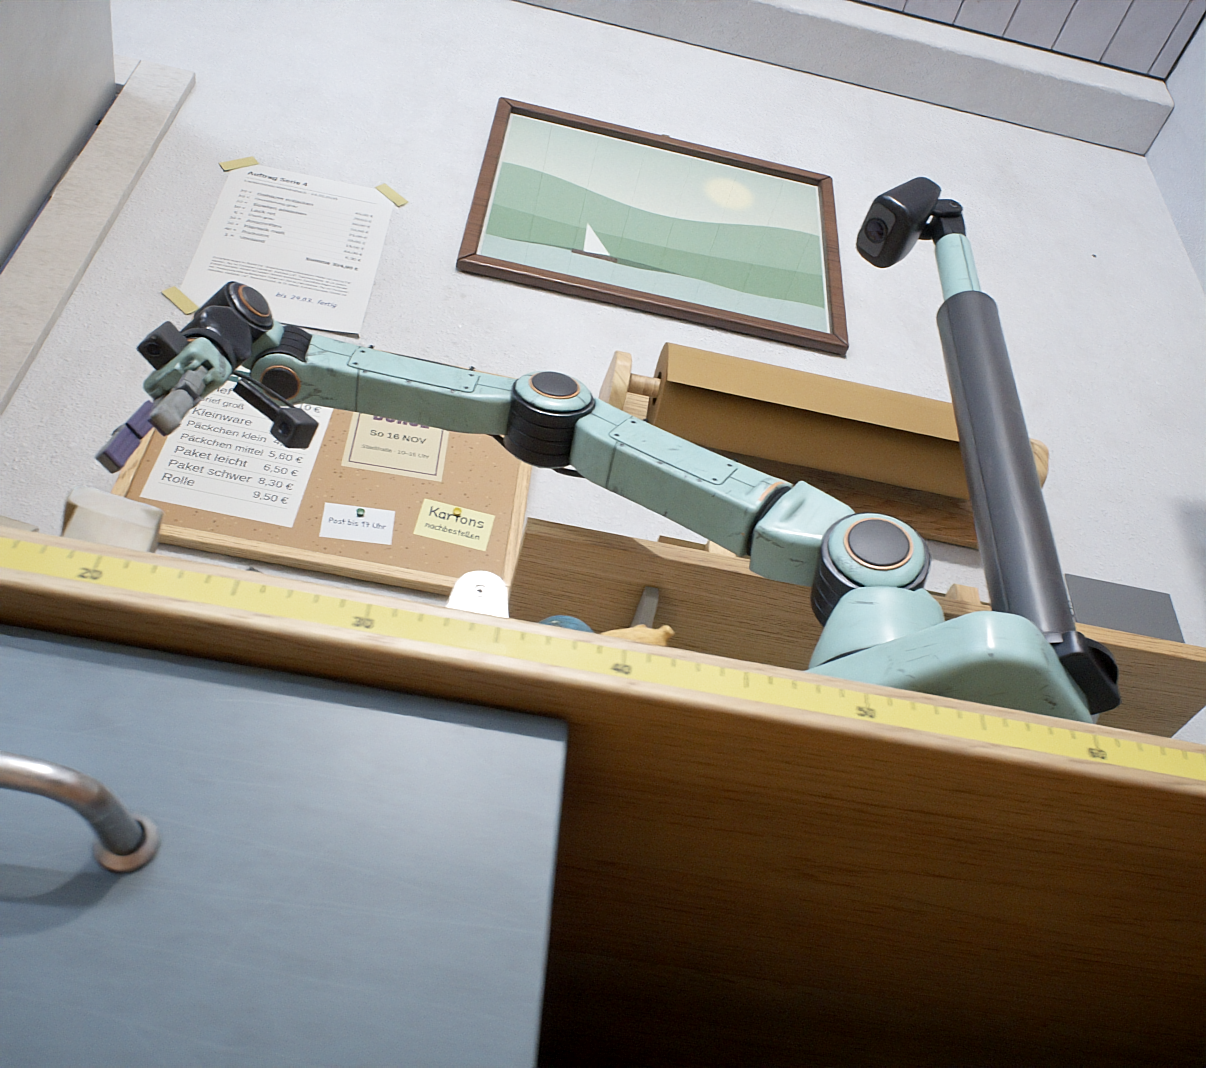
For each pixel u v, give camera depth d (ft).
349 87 5.682
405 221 5.113
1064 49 6.858
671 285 5.196
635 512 4.314
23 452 3.888
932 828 1.709
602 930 2.036
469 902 1.351
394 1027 1.247
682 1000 2.250
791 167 5.978
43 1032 1.173
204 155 5.101
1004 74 6.734
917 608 2.669
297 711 1.458
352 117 5.527
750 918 1.966
